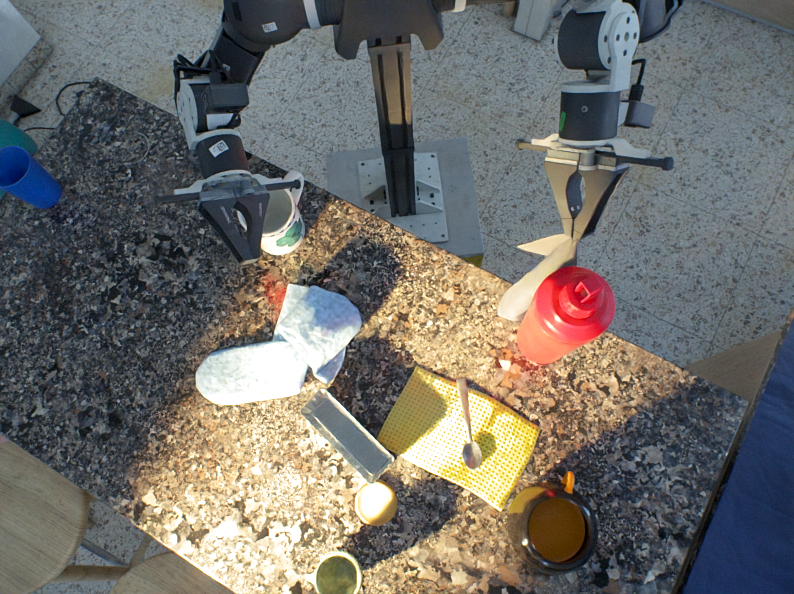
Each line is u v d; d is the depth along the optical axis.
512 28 2.105
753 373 0.896
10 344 0.910
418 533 0.795
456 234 1.391
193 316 0.903
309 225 0.934
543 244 0.745
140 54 2.178
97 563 1.684
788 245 1.815
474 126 2.003
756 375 0.883
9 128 1.895
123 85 2.144
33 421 0.873
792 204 1.851
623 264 1.832
